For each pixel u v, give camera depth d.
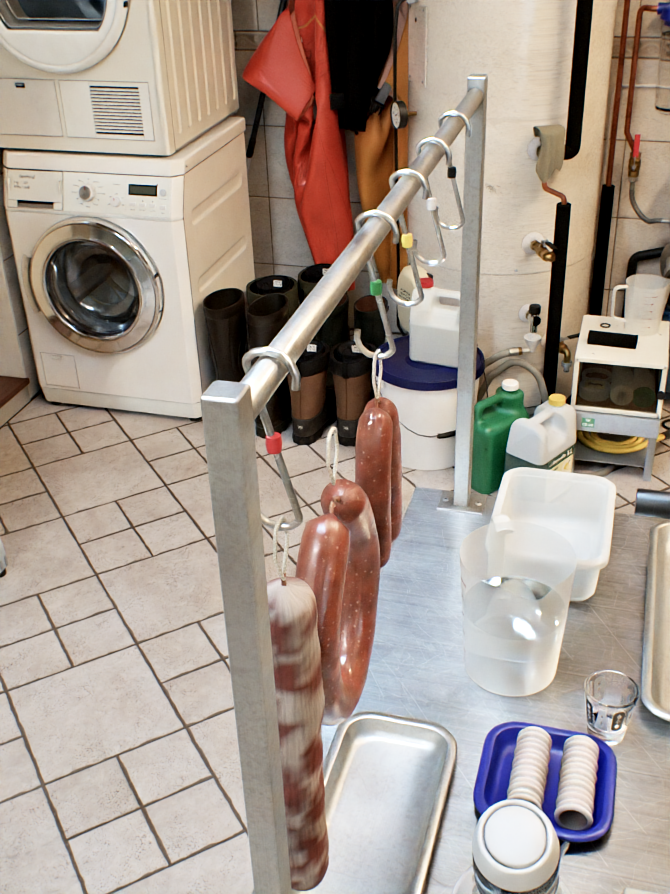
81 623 2.563
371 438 0.820
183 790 2.110
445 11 2.815
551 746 1.018
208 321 3.173
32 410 3.525
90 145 3.065
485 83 1.109
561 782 0.954
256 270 3.998
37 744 2.226
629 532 1.327
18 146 3.133
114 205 3.063
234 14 3.536
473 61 2.829
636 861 0.909
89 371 3.405
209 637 2.508
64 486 3.106
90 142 3.060
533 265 3.098
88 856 1.978
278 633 0.637
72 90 2.992
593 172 3.078
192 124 3.139
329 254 3.646
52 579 2.719
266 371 0.549
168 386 3.347
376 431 0.818
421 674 1.117
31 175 3.134
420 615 1.200
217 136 3.240
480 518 1.364
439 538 1.328
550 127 2.826
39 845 2.003
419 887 0.871
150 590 2.666
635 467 3.098
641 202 3.470
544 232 3.054
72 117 3.035
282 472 0.594
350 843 0.932
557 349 3.097
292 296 3.488
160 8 2.852
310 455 3.215
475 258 1.208
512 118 2.876
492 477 2.968
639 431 2.922
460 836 0.937
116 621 2.566
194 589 2.664
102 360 3.368
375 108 3.398
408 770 1.002
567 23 2.770
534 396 3.332
